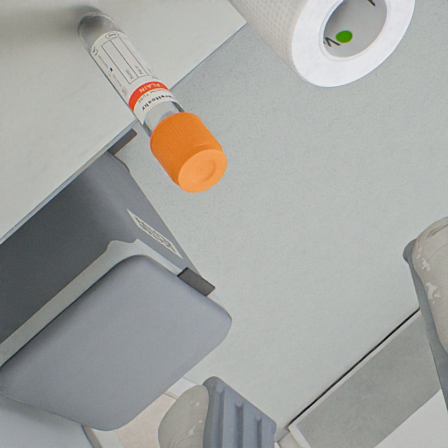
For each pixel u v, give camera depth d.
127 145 1.400
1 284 1.100
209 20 0.338
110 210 1.107
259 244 1.766
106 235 1.078
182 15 0.329
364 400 2.291
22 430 1.133
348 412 2.295
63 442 1.207
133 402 1.214
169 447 0.147
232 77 1.432
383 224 1.974
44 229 1.109
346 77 0.286
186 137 0.267
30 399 1.091
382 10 0.279
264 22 0.270
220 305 1.234
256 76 1.461
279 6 0.261
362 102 1.658
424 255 0.136
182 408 0.150
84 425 1.291
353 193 1.833
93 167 1.179
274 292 1.907
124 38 0.296
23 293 1.085
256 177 1.628
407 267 2.160
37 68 0.308
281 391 2.211
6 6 0.286
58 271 1.080
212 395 0.150
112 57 0.289
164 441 0.149
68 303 1.058
